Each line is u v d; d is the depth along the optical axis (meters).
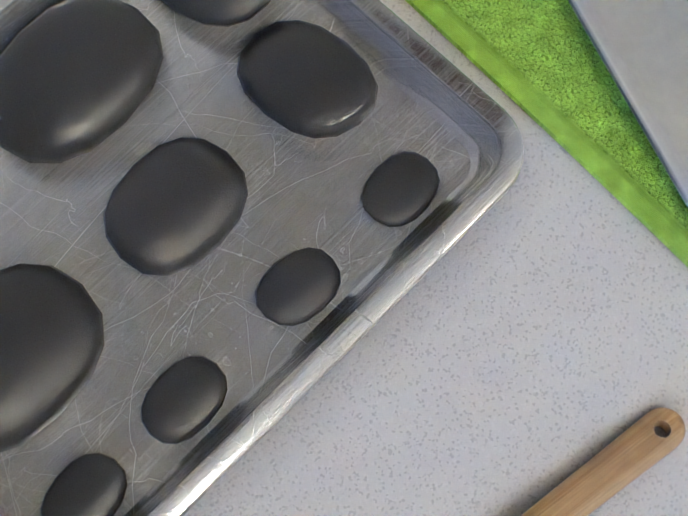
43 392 0.444
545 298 0.485
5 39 0.505
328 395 0.471
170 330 0.473
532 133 0.507
